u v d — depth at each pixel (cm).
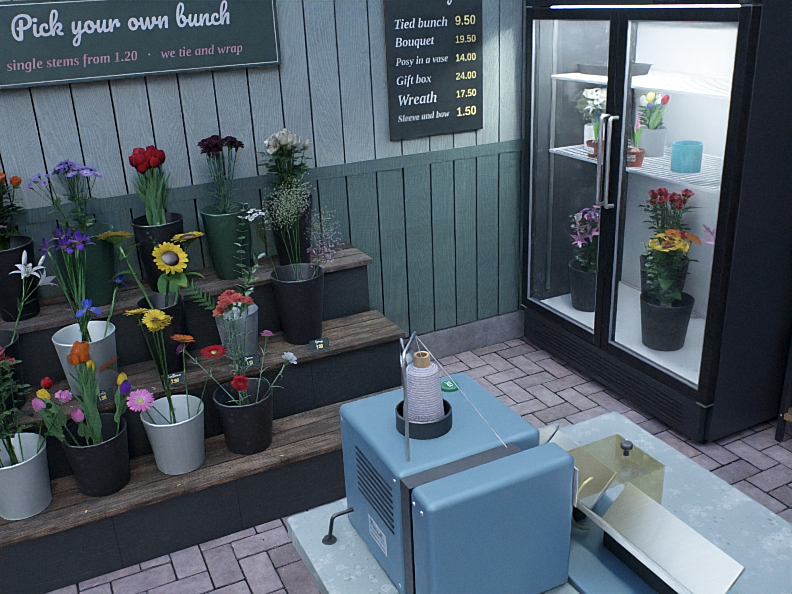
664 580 111.0
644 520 127.0
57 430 251.1
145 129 306.3
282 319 310.6
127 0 284.7
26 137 288.1
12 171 289.7
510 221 400.7
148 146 293.6
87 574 259.5
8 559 245.3
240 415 273.4
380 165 357.1
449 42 350.9
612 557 129.1
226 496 274.1
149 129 306.9
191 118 313.0
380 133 352.3
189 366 298.7
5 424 248.3
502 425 125.4
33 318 288.5
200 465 276.3
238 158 326.9
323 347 307.0
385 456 118.9
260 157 330.8
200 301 298.7
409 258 380.4
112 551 260.9
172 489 263.7
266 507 283.2
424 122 358.3
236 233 310.9
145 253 301.1
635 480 151.0
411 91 350.3
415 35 342.5
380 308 382.3
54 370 292.3
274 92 324.6
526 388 373.4
